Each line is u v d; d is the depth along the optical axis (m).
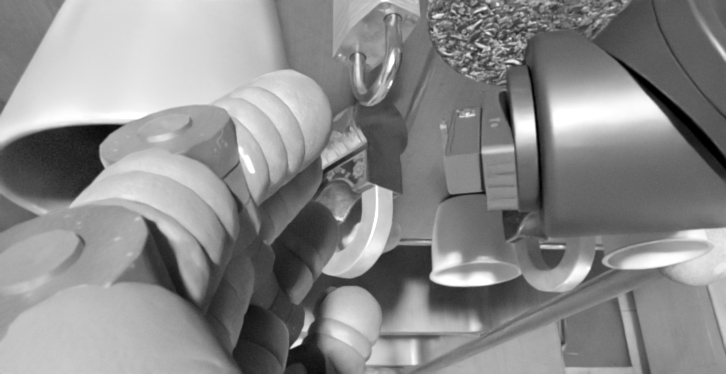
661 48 0.176
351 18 0.206
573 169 0.196
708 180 0.189
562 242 0.557
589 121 0.192
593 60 0.197
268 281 0.089
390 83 0.194
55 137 0.208
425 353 1.524
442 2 0.222
